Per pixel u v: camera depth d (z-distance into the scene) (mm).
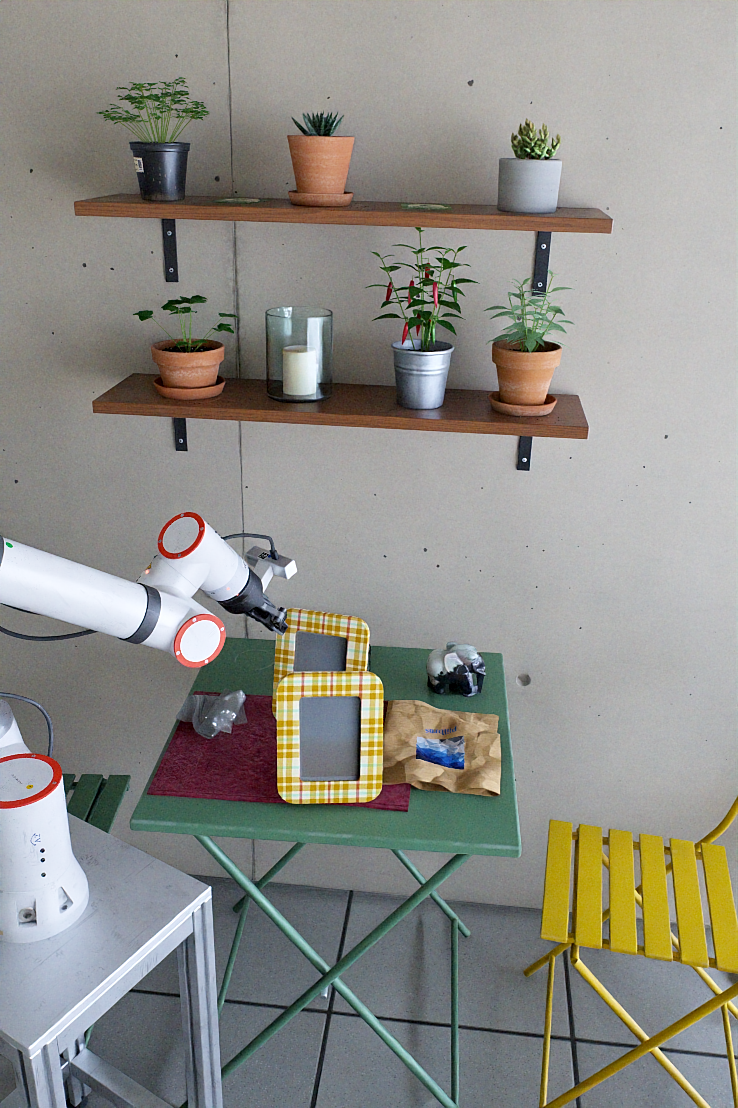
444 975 2141
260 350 1874
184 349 1784
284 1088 1881
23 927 1309
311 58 1665
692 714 2078
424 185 1724
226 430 1946
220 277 1828
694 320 1762
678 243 1715
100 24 1681
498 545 1977
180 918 1372
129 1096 1707
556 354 1656
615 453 1875
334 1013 2043
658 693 2068
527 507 1938
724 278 1729
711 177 1667
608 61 1617
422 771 1610
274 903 2328
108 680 2213
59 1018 1206
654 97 1630
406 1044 1978
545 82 1639
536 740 2147
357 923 2275
